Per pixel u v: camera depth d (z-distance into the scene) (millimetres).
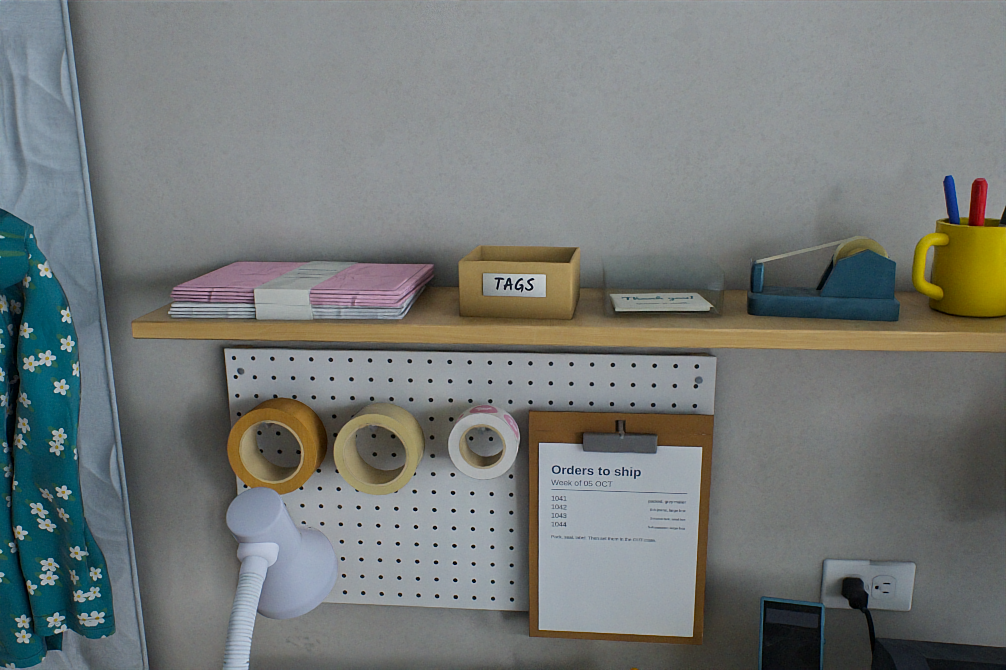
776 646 1058
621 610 1131
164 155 1081
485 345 1104
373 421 1050
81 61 1062
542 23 1001
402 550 1166
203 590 1234
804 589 1148
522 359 1084
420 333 899
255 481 1081
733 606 1163
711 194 1032
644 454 1076
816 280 1045
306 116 1053
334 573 1018
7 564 1070
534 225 1060
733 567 1149
